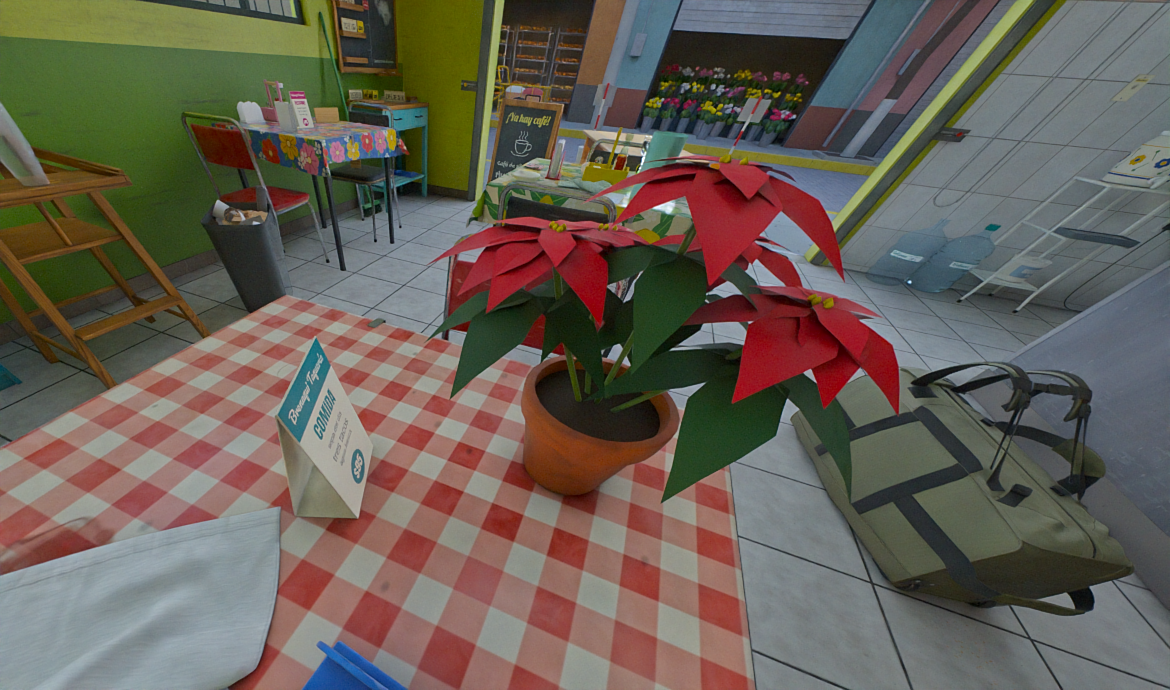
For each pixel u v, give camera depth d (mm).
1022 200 2509
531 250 220
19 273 1118
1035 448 1546
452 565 331
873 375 182
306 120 2111
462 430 454
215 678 251
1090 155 2285
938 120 2379
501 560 338
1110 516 1284
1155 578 1150
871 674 937
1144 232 2405
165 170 2004
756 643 973
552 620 303
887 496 1136
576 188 1430
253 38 2154
